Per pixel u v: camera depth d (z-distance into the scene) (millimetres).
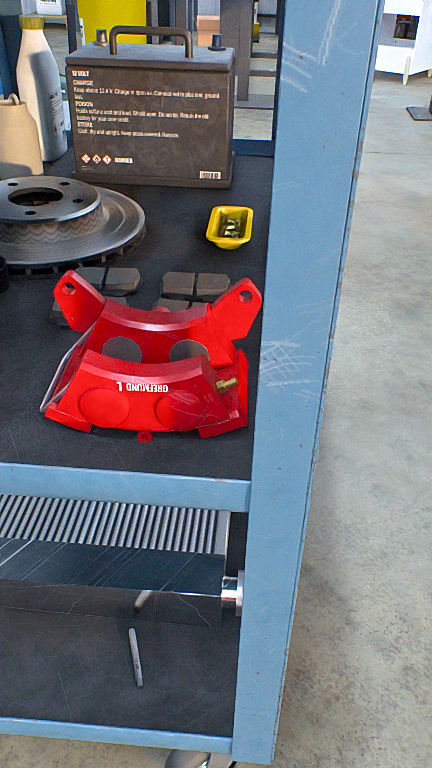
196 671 764
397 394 1528
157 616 809
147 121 1037
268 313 380
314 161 328
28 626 808
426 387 1555
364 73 304
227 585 805
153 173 1084
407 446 1371
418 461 1333
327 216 344
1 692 738
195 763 751
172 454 530
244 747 671
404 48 4665
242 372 586
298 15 293
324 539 1153
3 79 1197
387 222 2458
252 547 497
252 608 540
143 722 714
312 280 366
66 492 485
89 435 548
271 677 595
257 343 679
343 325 1795
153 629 808
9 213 821
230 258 856
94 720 714
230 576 819
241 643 569
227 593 800
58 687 744
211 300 746
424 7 4495
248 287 570
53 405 533
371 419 1445
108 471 471
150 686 747
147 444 540
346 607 1038
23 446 534
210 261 847
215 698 738
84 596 798
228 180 1079
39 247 812
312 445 435
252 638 564
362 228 2401
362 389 1541
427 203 2645
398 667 956
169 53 1049
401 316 1846
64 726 683
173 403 512
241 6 3834
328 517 1197
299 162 329
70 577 794
